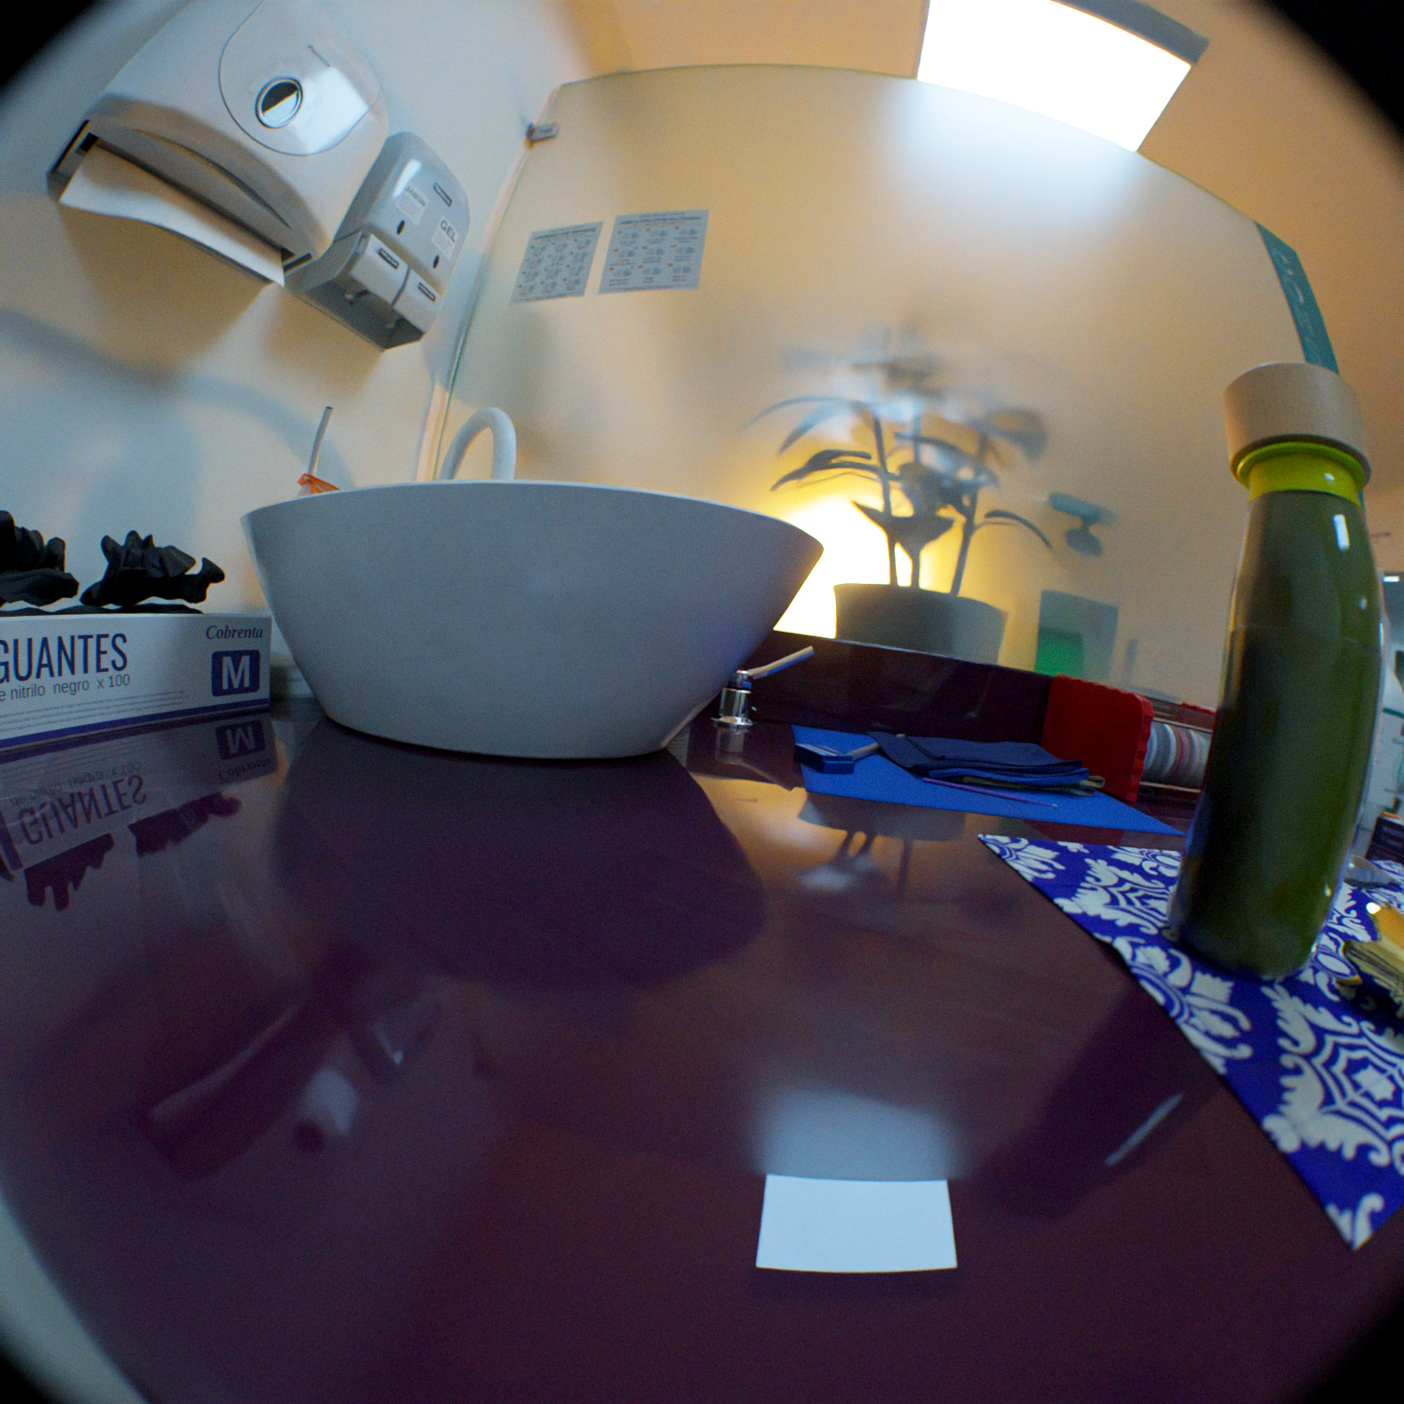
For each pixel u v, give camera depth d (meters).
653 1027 0.090
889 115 0.411
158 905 0.081
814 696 0.551
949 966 0.116
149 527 0.261
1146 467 0.453
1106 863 0.190
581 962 0.109
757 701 0.562
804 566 0.281
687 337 0.541
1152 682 0.493
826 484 0.542
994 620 0.528
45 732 0.138
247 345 0.290
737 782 0.288
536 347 0.574
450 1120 0.059
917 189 0.441
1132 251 0.380
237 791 0.160
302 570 0.215
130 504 0.236
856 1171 0.057
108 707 0.182
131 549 0.199
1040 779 0.331
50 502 0.161
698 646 0.264
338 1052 0.065
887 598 0.548
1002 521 0.509
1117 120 0.324
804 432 0.537
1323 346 0.279
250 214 0.178
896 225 0.462
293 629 0.250
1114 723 0.365
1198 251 0.335
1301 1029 0.055
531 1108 0.066
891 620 0.550
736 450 0.554
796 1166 0.059
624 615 0.232
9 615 0.112
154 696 0.217
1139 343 0.418
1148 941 0.116
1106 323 0.425
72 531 0.188
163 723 0.224
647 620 0.238
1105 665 0.505
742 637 0.283
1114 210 0.366
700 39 0.476
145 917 0.075
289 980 0.078
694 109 0.464
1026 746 0.410
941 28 0.296
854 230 0.475
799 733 0.497
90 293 0.116
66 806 0.100
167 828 0.116
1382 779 0.260
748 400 0.542
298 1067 0.058
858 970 0.115
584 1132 0.063
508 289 0.567
